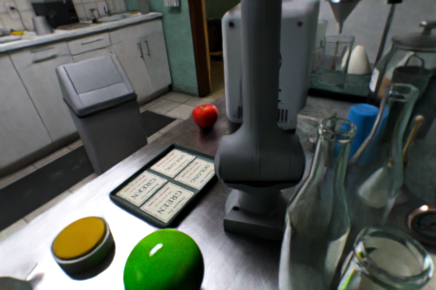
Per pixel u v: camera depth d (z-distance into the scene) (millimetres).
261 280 324
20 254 381
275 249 358
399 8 918
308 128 514
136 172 504
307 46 488
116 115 1522
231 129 639
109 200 462
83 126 1434
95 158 1562
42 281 343
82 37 2152
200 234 388
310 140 457
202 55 2797
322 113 510
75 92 1388
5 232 1547
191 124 675
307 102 735
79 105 1380
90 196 474
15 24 2217
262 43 278
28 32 2192
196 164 522
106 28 2303
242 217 374
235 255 355
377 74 491
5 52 1766
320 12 1065
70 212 444
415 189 431
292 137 341
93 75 1453
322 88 771
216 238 380
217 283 324
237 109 612
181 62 2940
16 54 1818
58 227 418
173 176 496
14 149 1962
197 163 525
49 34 2025
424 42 423
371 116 457
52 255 344
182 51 2851
